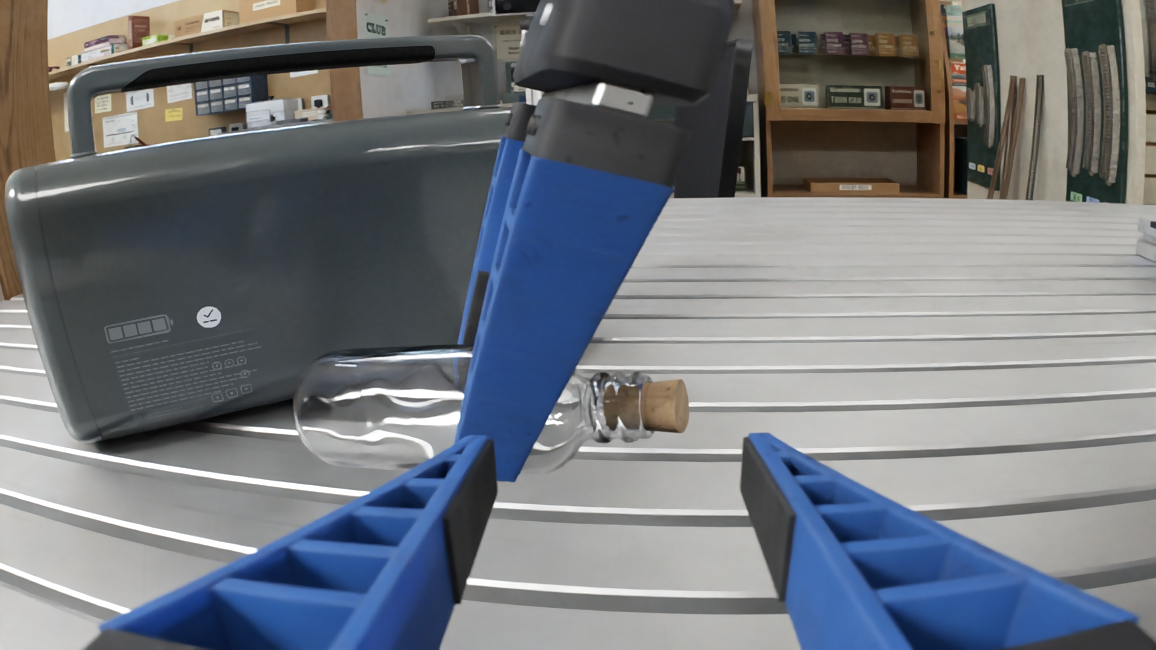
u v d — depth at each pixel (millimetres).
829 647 76
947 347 366
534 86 200
